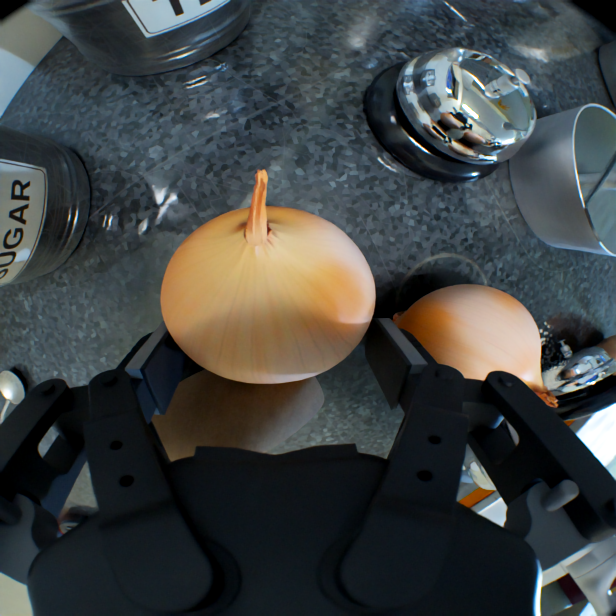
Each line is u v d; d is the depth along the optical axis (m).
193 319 0.074
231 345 0.074
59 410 0.054
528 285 0.158
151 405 0.076
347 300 0.078
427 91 0.076
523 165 0.114
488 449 0.063
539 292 0.161
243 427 0.095
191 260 0.074
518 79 0.053
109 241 0.125
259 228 0.059
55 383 0.059
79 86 0.084
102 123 0.098
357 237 0.138
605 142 0.075
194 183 0.120
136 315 0.143
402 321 0.127
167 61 0.080
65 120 0.092
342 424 0.186
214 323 0.072
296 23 0.083
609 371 0.124
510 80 0.057
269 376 0.083
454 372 0.070
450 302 0.107
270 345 0.073
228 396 0.109
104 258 0.128
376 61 0.097
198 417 0.102
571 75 0.089
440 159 0.111
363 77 0.102
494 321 0.094
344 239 0.085
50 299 0.132
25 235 0.078
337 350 0.083
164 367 0.085
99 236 0.123
